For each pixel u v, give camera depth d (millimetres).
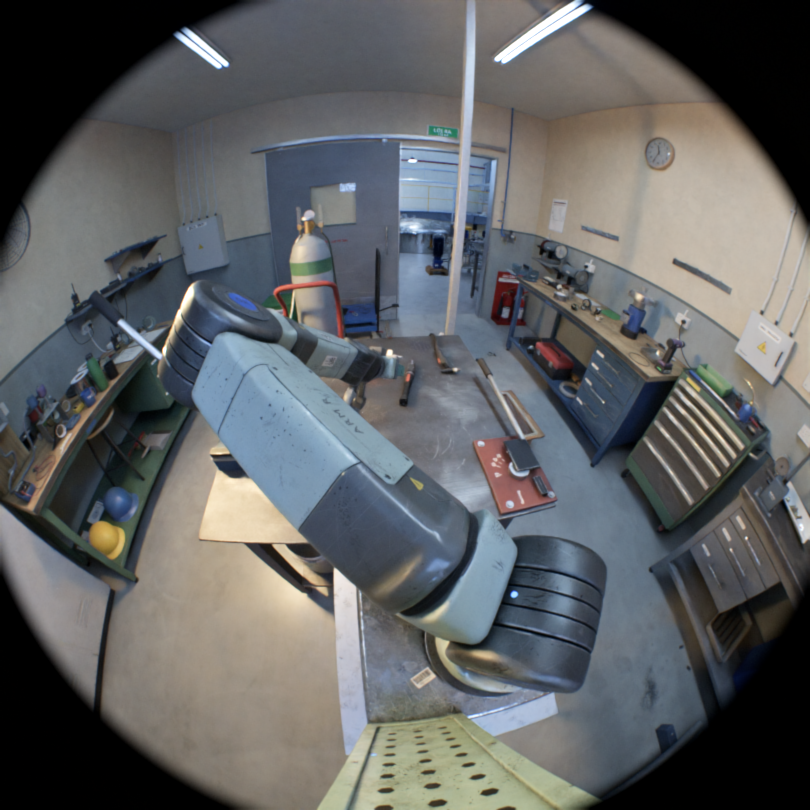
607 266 2044
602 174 1686
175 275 2343
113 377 1091
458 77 1371
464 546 147
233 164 1980
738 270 806
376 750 110
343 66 1159
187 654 771
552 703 299
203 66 605
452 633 135
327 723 674
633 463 1578
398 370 692
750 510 572
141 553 1121
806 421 464
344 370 476
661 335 1613
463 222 1102
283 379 175
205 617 961
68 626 391
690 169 829
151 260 1868
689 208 1005
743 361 919
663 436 1316
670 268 1375
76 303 943
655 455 1353
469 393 1059
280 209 2436
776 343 611
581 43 488
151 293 1969
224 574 1173
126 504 1129
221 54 548
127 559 1055
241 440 172
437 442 867
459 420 945
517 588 164
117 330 1547
